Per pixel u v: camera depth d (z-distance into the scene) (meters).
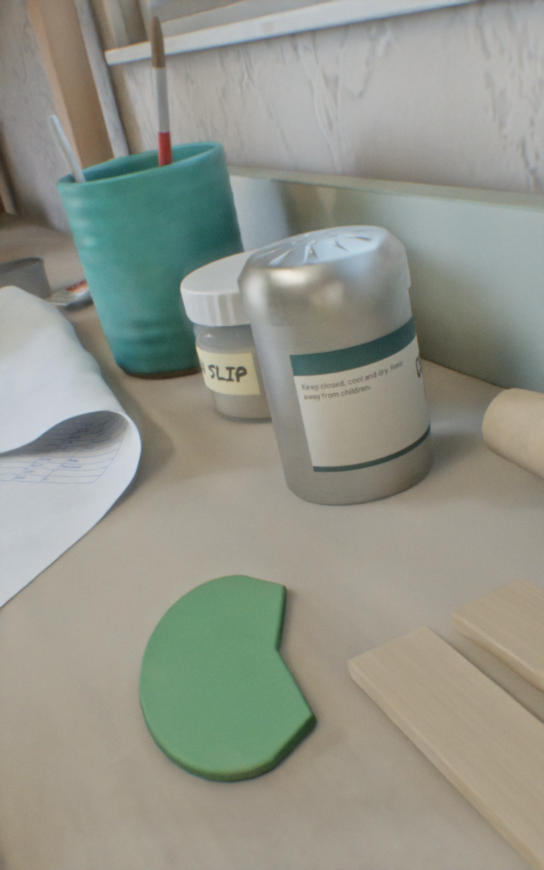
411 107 0.529
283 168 0.693
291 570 0.363
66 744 0.299
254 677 0.302
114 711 0.309
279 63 0.645
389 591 0.337
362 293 0.365
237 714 0.288
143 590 0.373
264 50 0.657
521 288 0.434
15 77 1.319
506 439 0.351
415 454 0.400
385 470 0.394
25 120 1.354
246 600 0.343
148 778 0.278
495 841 0.233
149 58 0.851
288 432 0.399
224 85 0.733
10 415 0.576
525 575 0.329
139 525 0.423
